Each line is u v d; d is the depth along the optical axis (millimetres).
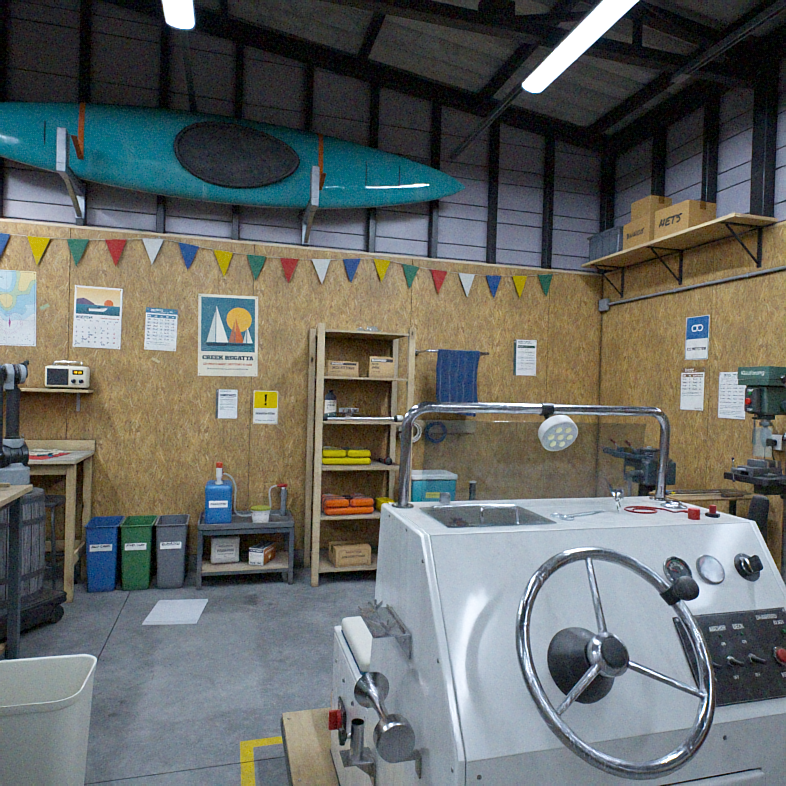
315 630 3300
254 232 4432
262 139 4064
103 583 3798
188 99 4289
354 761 1362
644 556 1183
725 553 1235
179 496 4231
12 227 3917
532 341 4959
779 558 3430
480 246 4927
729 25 3686
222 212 4368
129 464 4138
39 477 3989
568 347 5053
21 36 3997
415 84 4642
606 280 5084
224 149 3980
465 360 4500
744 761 1054
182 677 2732
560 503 1442
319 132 4548
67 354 4020
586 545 1165
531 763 939
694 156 4276
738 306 3752
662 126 4542
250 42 4348
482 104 4721
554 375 5022
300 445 4457
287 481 4436
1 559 3054
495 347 4871
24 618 3081
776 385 2955
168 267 4181
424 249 4794
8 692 1806
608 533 1192
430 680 1023
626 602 1119
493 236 4859
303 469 4466
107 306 4078
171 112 3932
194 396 4245
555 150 5096
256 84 4415
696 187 4251
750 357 3656
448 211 4843
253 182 4062
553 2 3663
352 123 4615
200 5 4271
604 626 969
